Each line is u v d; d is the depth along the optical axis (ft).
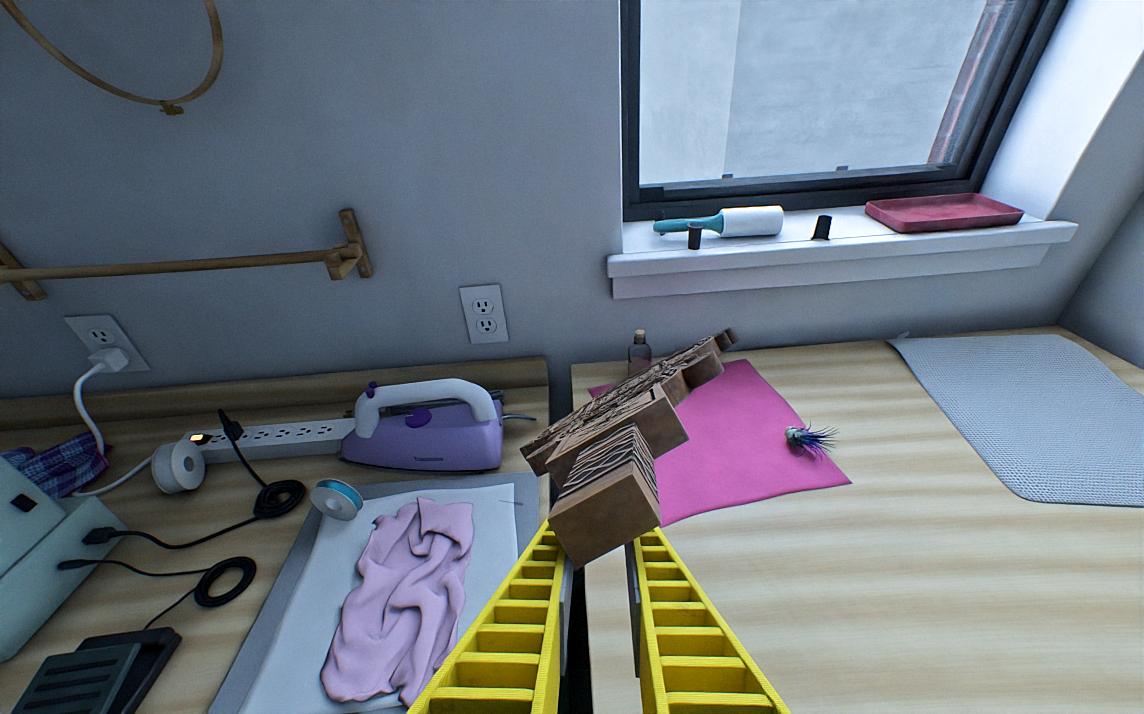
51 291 2.606
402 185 2.394
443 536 2.096
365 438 2.489
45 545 1.982
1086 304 2.933
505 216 2.514
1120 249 2.754
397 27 2.030
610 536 0.386
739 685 0.278
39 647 1.919
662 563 0.387
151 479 2.600
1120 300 2.770
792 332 3.034
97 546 2.166
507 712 0.256
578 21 2.054
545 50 2.106
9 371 2.868
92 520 2.151
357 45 2.058
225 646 1.854
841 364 2.808
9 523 1.891
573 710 3.715
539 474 0.914
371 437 2.479
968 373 2.645
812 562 1.813
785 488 2.099
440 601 1.865
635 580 0.368
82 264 2.532
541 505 2.310
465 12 2.014
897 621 1.624
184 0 1.956
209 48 2.042
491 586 1.940
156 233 2.459
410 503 2.269
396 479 2.496
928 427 2.352
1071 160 2.562
